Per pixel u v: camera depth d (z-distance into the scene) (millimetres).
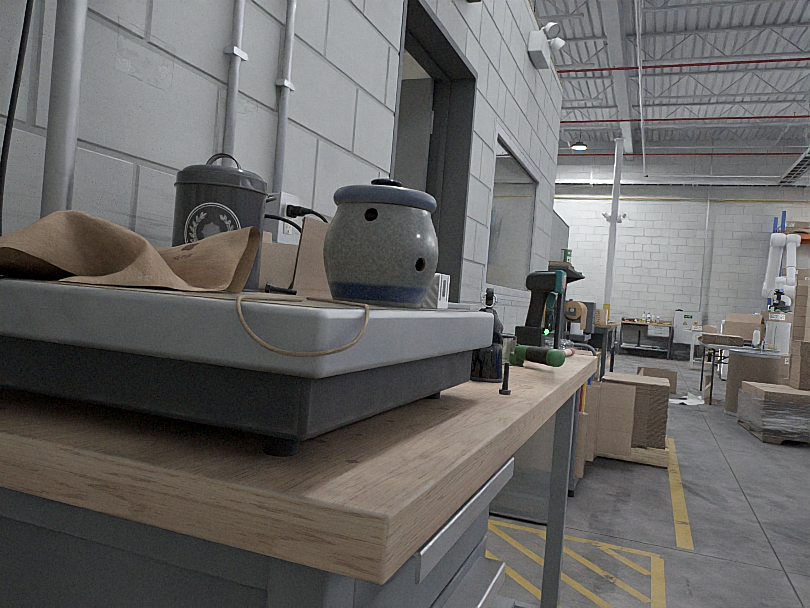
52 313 476
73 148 789
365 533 358
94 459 431
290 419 423
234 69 1295
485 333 781
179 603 494
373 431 567
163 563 501
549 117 4941
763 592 2443
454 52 2696
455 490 479
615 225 14413
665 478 4052
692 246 15867
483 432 601
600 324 6363
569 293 16909
